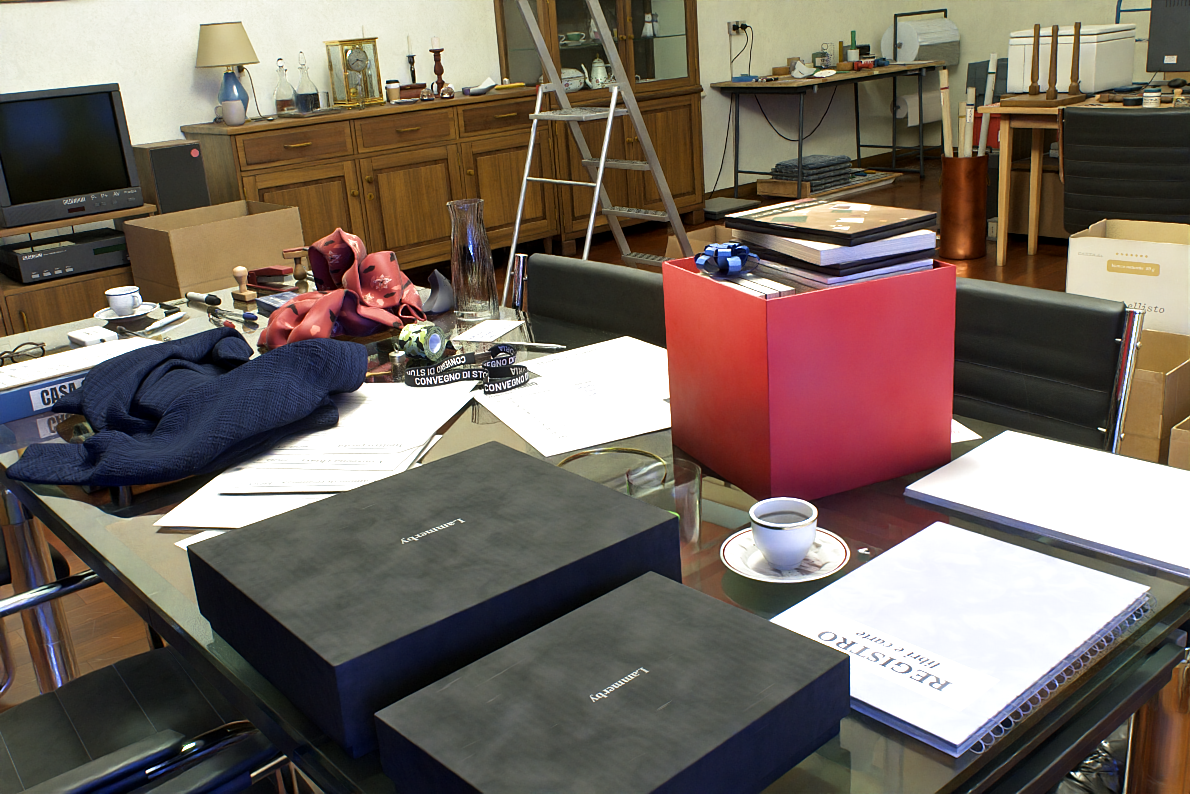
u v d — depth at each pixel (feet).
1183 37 16.151
